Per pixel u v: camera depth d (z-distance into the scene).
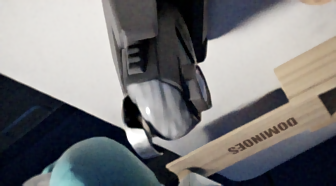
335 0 0.396
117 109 0.447
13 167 0.998
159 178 1.286
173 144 0.521
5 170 1.003
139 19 0.248
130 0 0.257
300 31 0.417
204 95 0.284
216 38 0.399
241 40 0.408
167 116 0.264
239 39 0.407
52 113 0.958
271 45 0.423
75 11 0.343
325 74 0.417
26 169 1.011
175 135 0.278
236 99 0.478
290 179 0.967
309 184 0.939
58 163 0.100
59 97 0.415
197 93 0.267
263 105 0.498
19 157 0.981
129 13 0.251
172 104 0.263
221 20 0.384
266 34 0.410
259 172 0.624
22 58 0.369
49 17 0.343
